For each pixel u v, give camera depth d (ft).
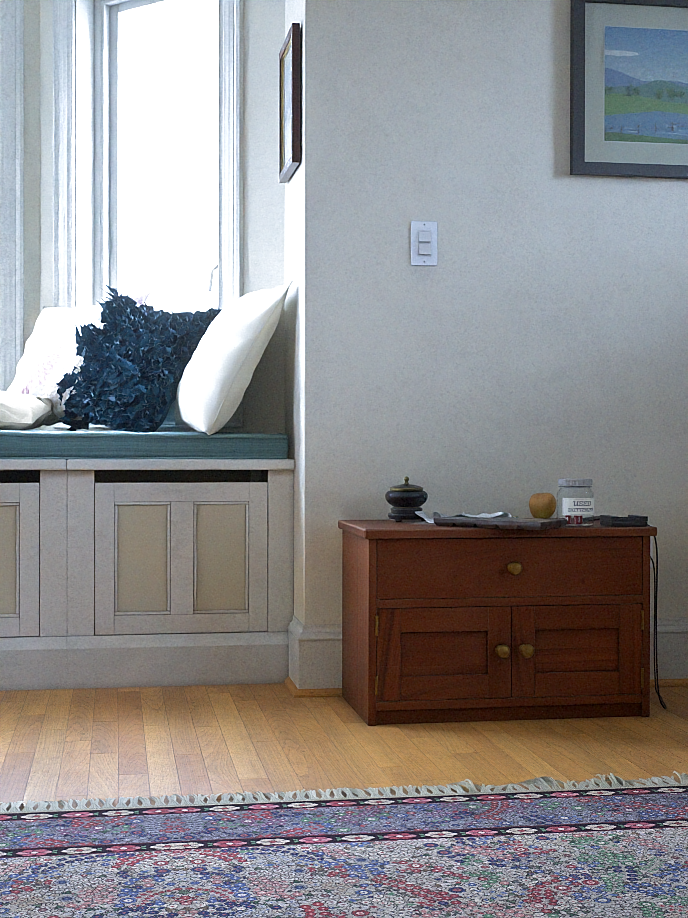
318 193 11.512
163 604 12.015
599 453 11.938
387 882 6.598
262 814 7.798
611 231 11.936
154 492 11.970
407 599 10.331
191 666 11.980
